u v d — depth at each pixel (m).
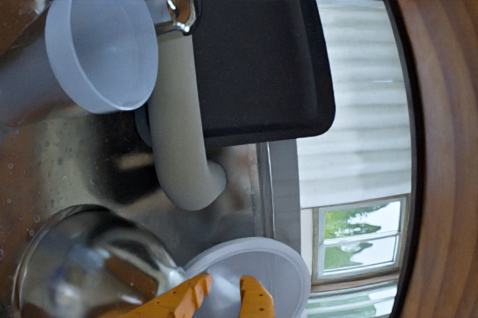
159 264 0.151
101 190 0.198
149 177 0.291
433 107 0.254
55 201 0.141
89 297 0.101
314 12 0.307
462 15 0.141
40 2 0.110
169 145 0.222
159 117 0.222
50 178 0.138
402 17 0.273
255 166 0.326
